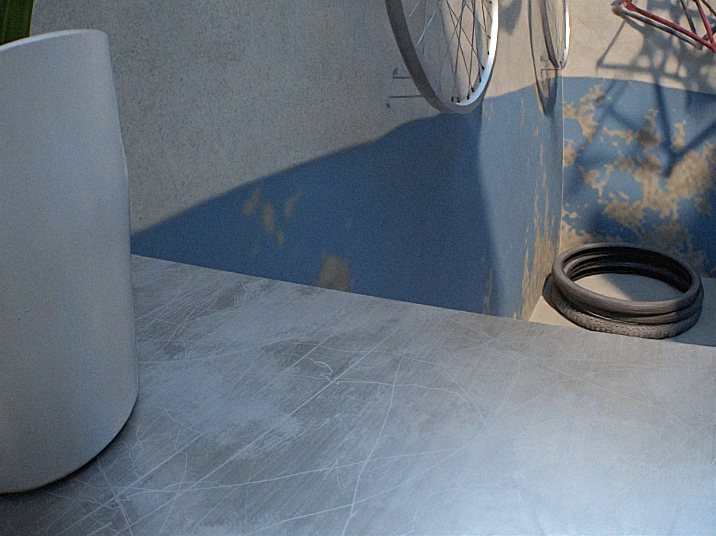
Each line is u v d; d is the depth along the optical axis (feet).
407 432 0.583
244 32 1.747
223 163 1.761
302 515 0.477
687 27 5.947
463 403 0.622
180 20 1.494
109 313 0.543
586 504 0.444
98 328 0.523
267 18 1.835
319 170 2.249
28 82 0.387
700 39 5.089
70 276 0.467
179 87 1.544
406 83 2.863
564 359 0.683
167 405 0.653
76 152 0.458
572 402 0.596
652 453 0.487
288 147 2.052
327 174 2.305
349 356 0.741
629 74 6.779
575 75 7.207
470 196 3.989
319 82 2.170
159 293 0.982
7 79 0.364
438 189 3.415
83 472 0.527
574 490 0.465
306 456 0.557
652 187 7.179
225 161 1.768
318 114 2.195
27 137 0.397
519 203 5.415
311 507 0.486
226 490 0.511
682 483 0.428
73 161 0.454
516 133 5.053
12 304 0.410
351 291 2.602
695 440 0.483
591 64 7.023
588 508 0.438
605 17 6.633
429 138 3.205
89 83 0.472
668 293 6.821
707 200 6.752
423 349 0.743
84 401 0.513
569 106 7.421
